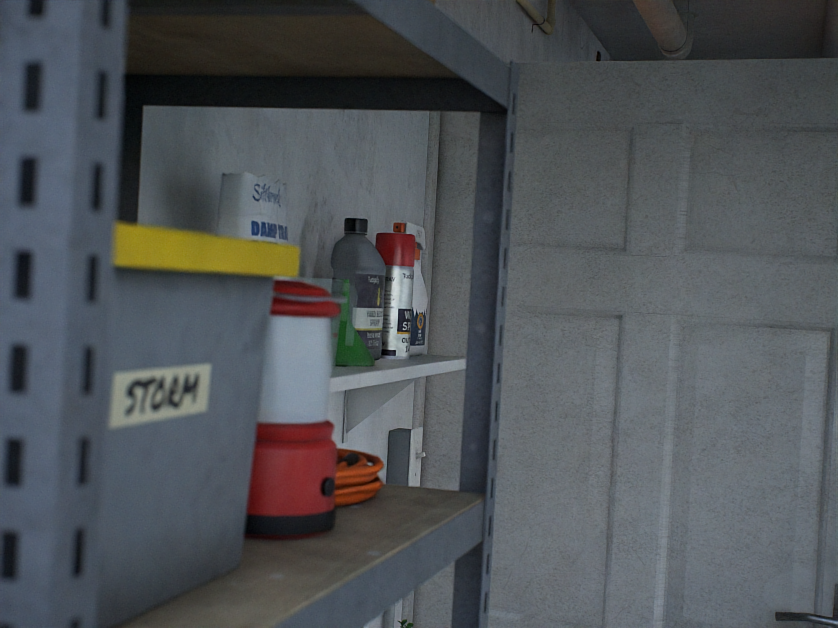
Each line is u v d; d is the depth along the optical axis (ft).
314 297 3.493
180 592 2.788
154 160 5.211
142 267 2.349
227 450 2.949
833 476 8.118
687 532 8.468
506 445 8.930
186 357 2.688
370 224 7.850
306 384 3.507
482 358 4.485
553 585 8.802
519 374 8.898
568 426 8.768
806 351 8.195
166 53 4.313
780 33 14.716
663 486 8.520
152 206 5.217
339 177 7.282
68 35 1.785
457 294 9.055
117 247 2.248
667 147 8.515
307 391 3.512
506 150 4.341
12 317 1.808
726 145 8.395
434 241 9.120
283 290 3.483
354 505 4.079
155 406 2.571
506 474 8.930
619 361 8.641
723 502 8.382
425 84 4.527
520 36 11.530
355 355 6.303
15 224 1.807
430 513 4.010
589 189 8.720
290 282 3.546
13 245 1.808
